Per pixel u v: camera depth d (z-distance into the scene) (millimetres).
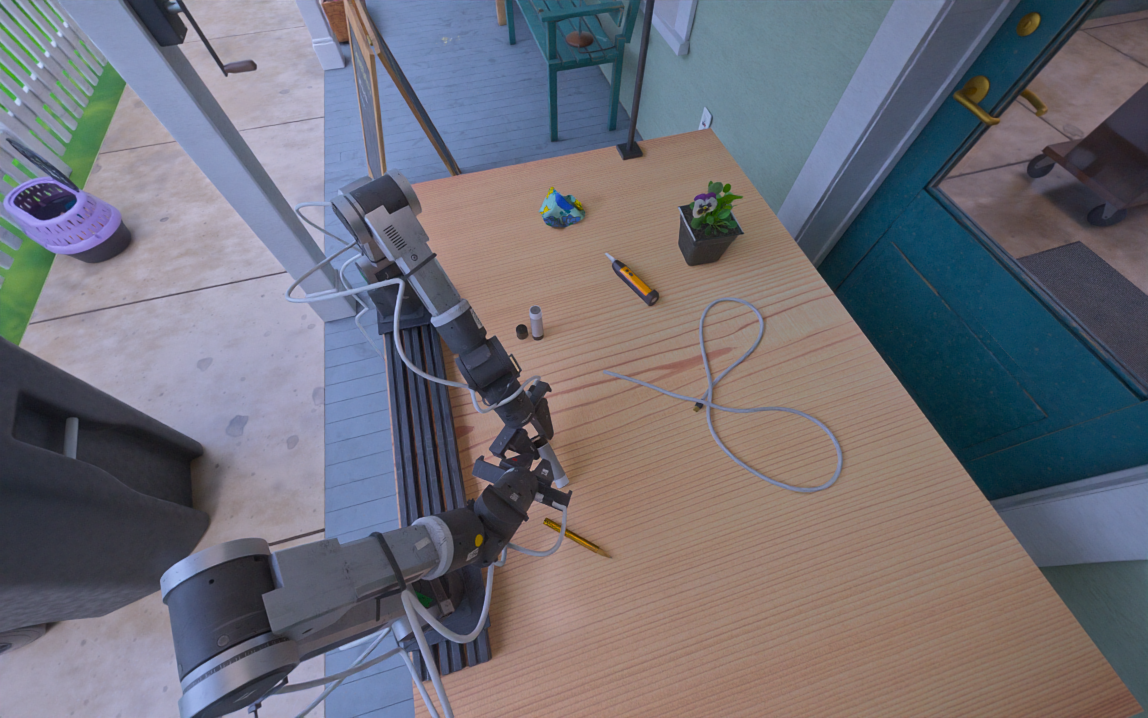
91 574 1182
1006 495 1215
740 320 937
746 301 953
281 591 293
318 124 2720
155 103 1122
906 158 1264
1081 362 988
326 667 1331
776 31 1408
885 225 1379
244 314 1999
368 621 429
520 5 2498
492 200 1136
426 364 895
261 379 1830
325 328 1953
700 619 665
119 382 1834
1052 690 616
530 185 1162
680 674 632
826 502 748
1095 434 993
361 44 1510
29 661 1351
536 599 682
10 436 997
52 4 2686
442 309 576
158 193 2423
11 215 2017
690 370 879
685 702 616
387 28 3317
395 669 1326
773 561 704
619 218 1096
